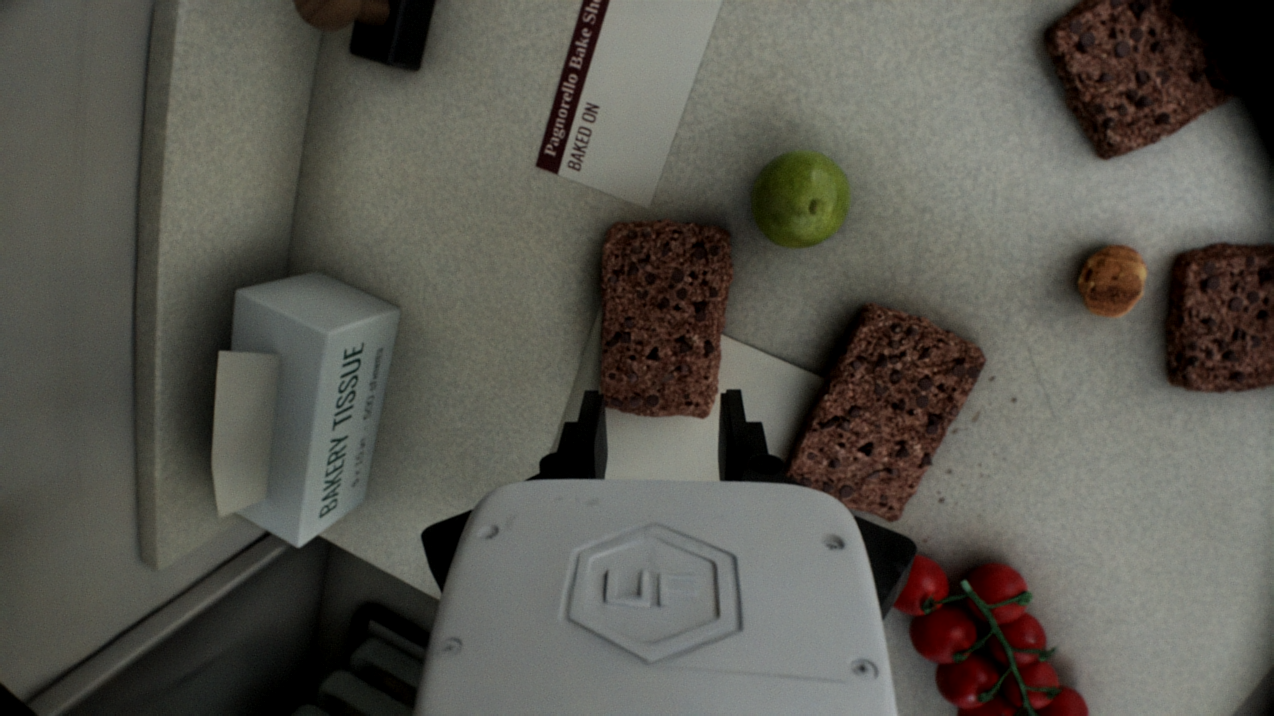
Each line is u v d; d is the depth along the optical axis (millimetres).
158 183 307
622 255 330
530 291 369
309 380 356
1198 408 273
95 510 379
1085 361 286
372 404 419
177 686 494
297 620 650
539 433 400
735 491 168
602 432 240
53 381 317
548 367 382
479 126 345
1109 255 253
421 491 449
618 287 336
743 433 211
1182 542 295
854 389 312
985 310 294
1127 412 286
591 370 373
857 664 124
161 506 401
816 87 286
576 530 160
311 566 630
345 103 366
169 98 287
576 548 155
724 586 141
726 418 222
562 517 165
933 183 283
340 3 269
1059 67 245
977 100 265
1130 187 255
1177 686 319
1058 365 291
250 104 332
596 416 230
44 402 317
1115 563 311
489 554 157
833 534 153
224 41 298
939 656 329
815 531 154
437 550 191
